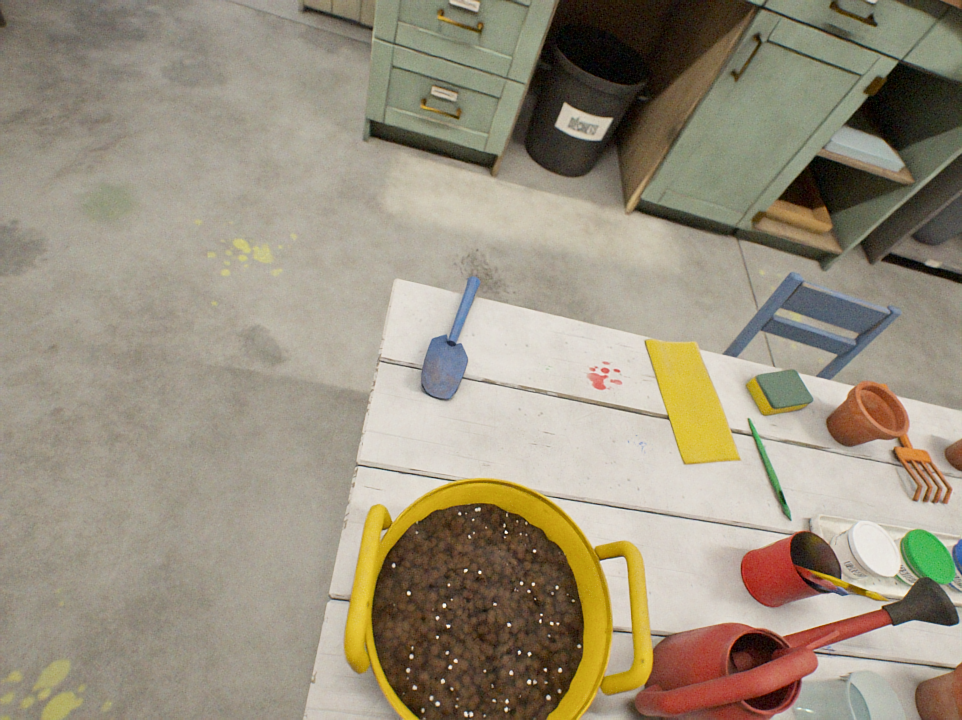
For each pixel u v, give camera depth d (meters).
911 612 0.595
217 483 1.105
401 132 1.817
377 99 1.650
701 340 1.732
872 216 1.961
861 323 1.169
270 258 1.441
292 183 1.608
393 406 0.728
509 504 0.596
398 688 0.476
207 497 1.086
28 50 1.603
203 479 1.102
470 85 1.599
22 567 0.943
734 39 1.469
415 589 0.526
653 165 1.823
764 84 1.549
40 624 0.908
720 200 1.887
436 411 0.742
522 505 0.591
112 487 1.048
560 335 0.877
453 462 0.709
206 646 0.955
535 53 1.511
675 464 0.804
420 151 1.850
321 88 1.888
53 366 1.138
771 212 2.011
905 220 2.152
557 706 0.504
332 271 1.474
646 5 1.902
